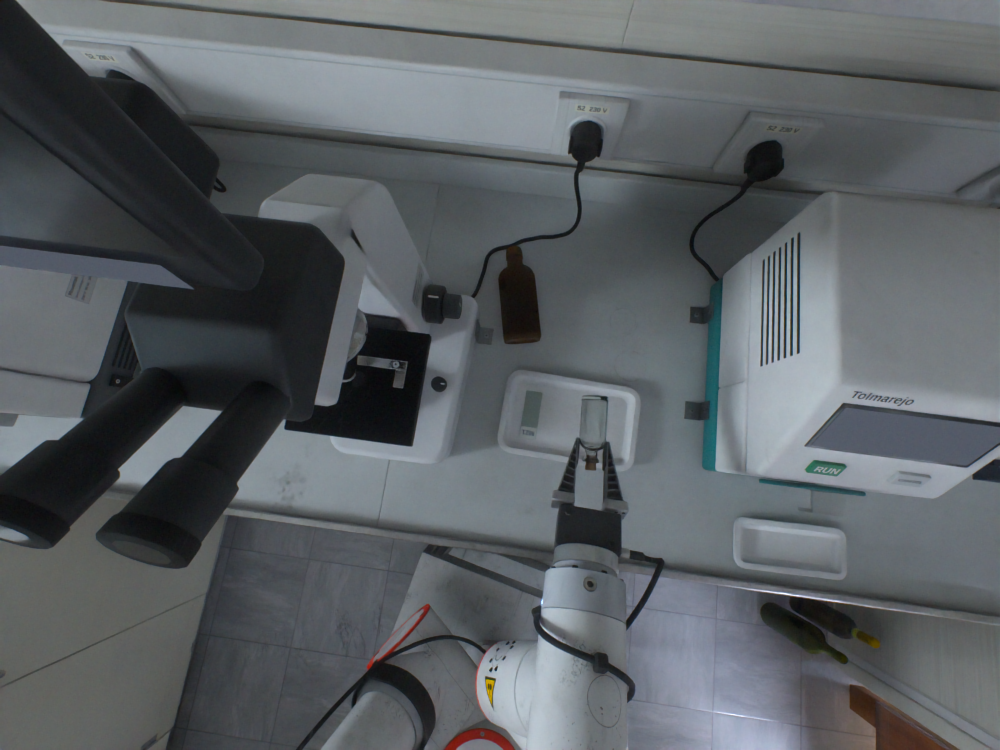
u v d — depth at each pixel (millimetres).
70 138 77
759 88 420
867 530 567
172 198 98
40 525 160
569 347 619
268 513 566
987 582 553
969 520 568
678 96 426
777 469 431
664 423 597
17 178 89
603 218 658
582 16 410
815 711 1318
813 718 1315
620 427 593
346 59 435
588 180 614
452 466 588
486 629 728
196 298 210
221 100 515
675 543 566
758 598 1381
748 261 517
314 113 516
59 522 166
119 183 88
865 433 380
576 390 604
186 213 102
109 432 189
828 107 417
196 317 206
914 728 1088
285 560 1418
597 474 584
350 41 435
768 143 450
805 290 401
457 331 561
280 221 227
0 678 746
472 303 569
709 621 1370
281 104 509
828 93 418
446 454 551
